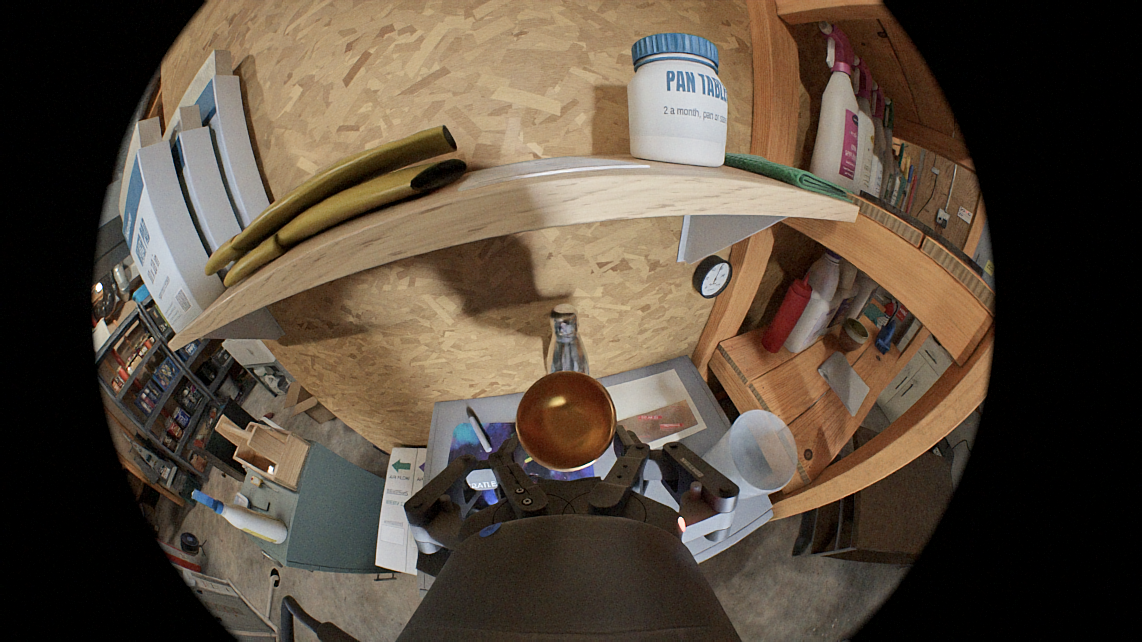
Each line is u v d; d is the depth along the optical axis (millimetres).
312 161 178
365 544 406
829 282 254
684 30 137
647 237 317
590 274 344
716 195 87
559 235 302
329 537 301
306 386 432
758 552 431
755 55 132
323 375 410
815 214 94
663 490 293
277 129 132
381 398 477
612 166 102
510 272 325
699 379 452
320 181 102
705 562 510
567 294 360
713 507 54
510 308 362
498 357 426
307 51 87
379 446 677
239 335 205
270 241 101
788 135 181
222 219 102
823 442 192
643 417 410
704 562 512
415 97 174
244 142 102
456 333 379
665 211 90
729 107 198
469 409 475
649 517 57
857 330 280
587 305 379
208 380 859
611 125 222
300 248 99
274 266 83
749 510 211
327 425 1256
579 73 182
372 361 397
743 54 141
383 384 444
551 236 301
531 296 354
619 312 398
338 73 125
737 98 187
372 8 86
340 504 410
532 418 173
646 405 431
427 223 81
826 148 135
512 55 163
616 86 192
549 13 133
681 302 406
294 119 136
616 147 238
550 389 180
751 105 190
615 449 144
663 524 51
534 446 152
